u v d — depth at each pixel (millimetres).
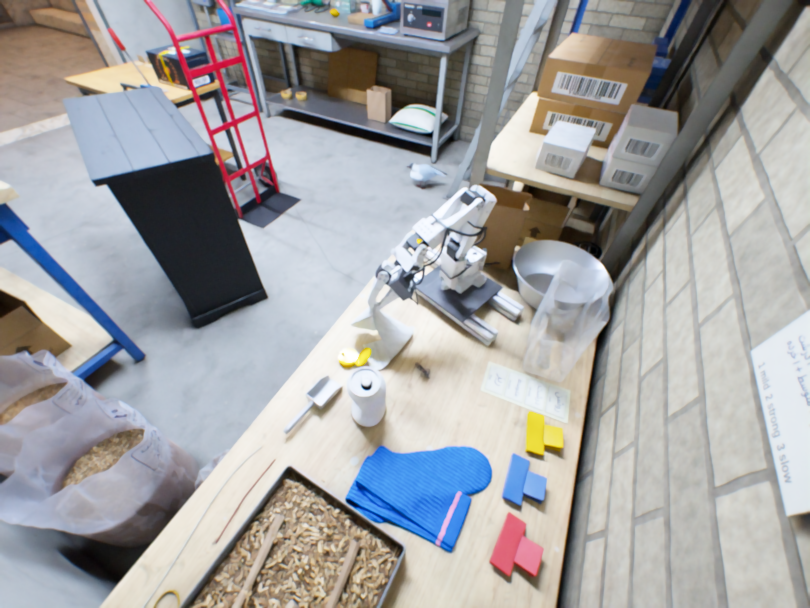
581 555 518
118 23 3268
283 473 551
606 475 538
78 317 1571
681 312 509
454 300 812
